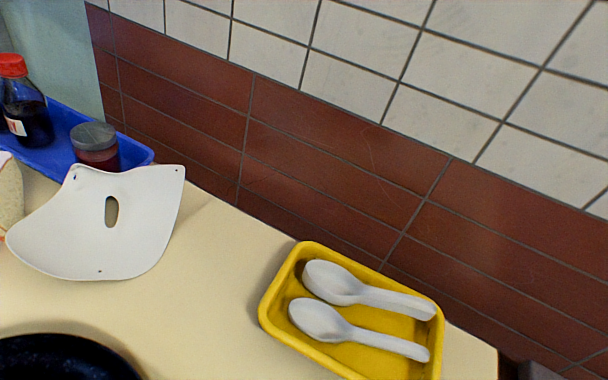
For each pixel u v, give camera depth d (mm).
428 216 388
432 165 354
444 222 382
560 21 251
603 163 283
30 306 327
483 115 307
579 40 251
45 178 452
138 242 400
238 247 428
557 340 392
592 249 322
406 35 303
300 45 355
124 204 409
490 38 275
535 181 314
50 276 353
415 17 292
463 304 430
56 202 378
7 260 357
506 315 407
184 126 508
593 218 308
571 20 248
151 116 533
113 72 522
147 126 551
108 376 280
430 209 382
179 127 514
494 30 271
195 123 493
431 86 315
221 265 404
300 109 396
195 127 497
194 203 470
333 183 429
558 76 267
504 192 333
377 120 358
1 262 354
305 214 482
